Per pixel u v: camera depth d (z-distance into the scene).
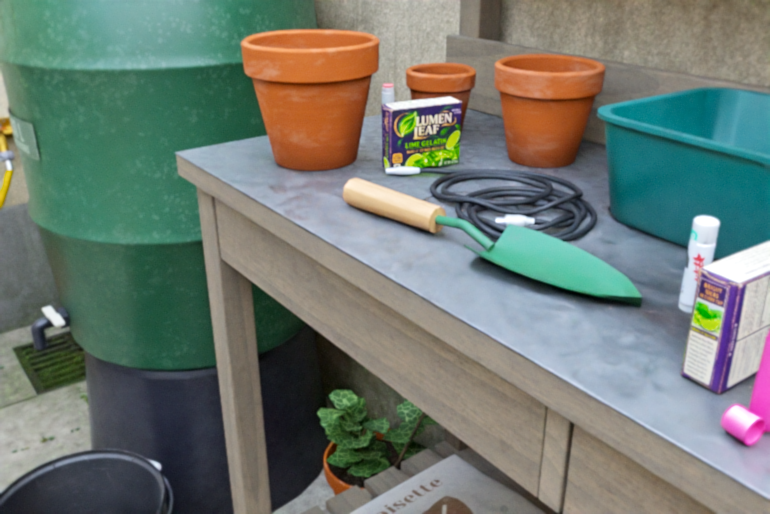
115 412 1.437
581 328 0.509
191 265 1.245
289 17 1.212
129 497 1.328
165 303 1.271
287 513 1.527
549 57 0.870
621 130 0.639
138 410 1.407
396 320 0.634
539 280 0.576
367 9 1.362
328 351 1.839
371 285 0.610
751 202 0.559
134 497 1.323
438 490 1.224
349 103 0.797
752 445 0.396
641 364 0.468
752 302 0.420
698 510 0.423
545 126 0.804
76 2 1.070
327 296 0.724
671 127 0.725
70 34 1.088
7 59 1.159
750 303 0.419
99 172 1.167
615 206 0.677
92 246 1.233
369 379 1.707
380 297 0.604
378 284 0.601
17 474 1.638
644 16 0.916
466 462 1.297
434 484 1.245
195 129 1.153
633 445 0.424
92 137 1.144
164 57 1.098
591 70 0.781
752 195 0.556
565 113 0.795
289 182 0.793
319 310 0.745
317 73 0.757
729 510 0.382
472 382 0.569
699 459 0.390
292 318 1.428
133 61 1.091
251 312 0.982
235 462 1.070
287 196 0.753
